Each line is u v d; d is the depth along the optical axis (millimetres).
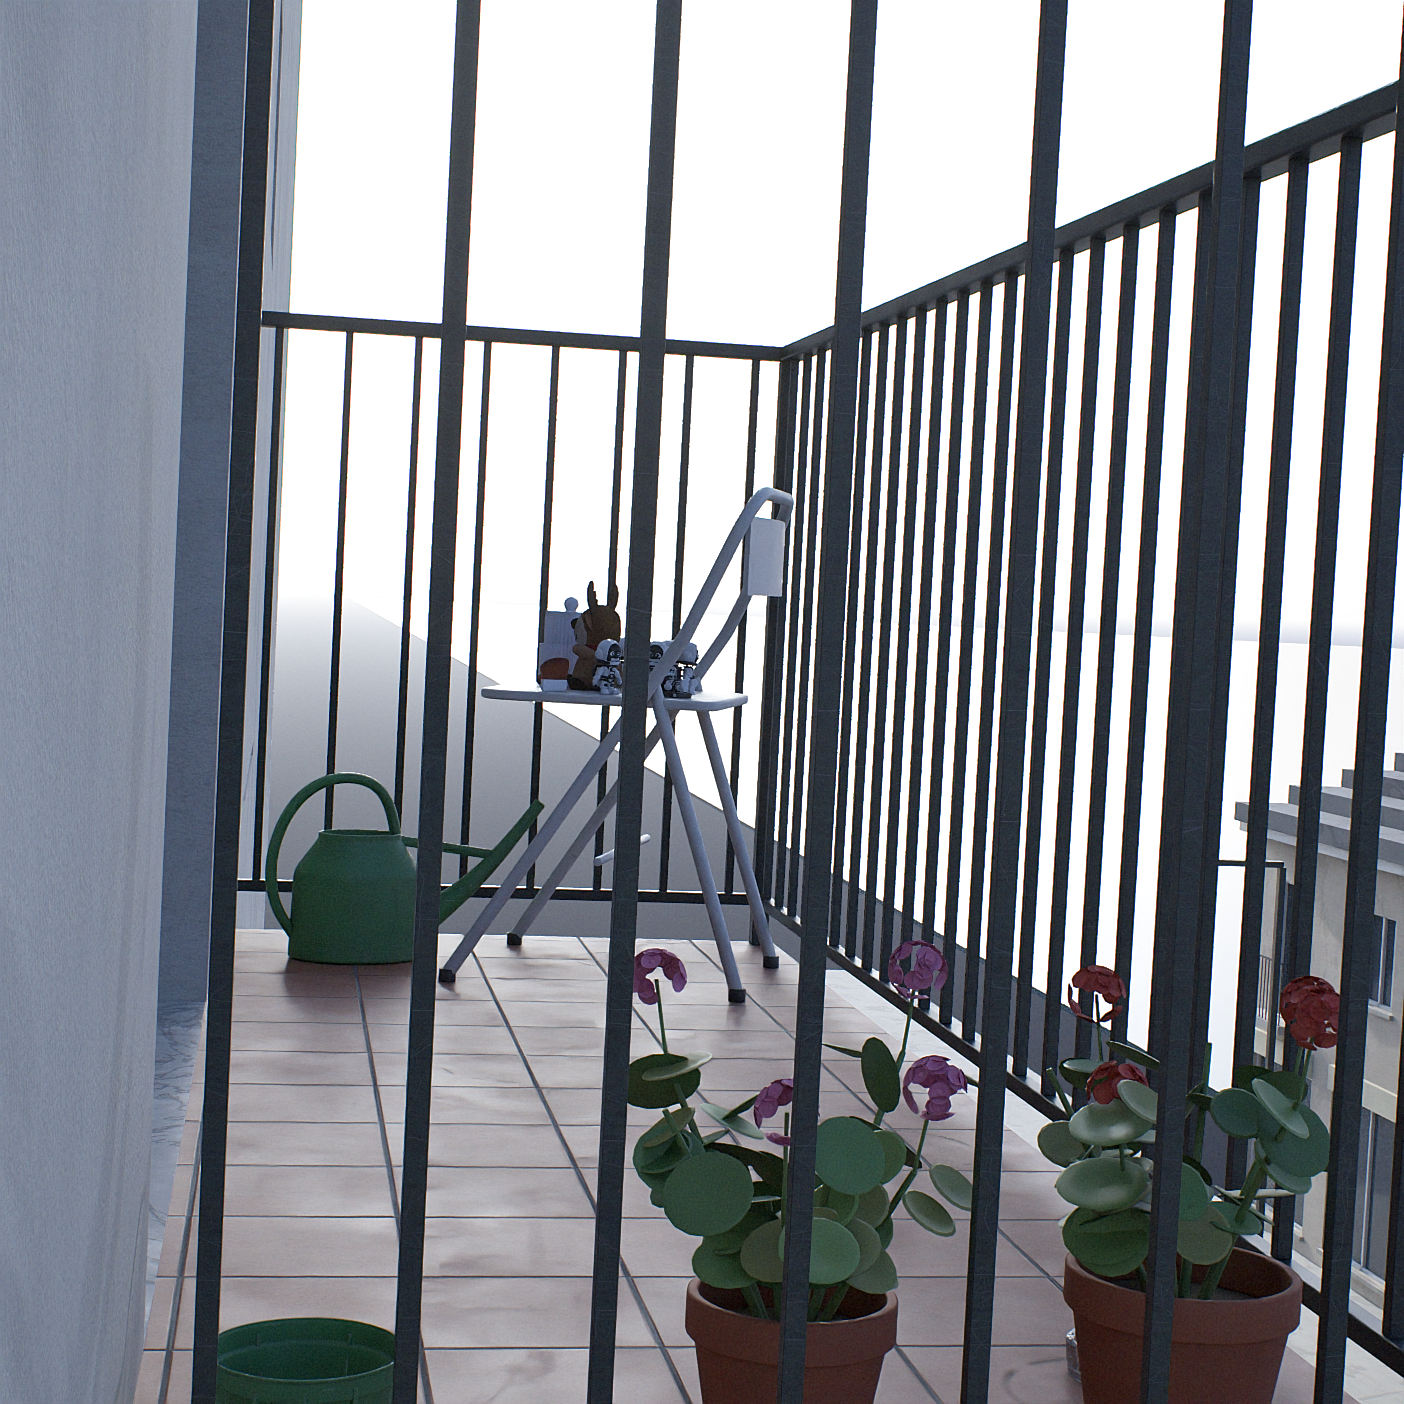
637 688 1425
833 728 1447
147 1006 1750
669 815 4219
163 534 1690
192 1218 2310
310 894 3817
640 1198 2470
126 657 1345
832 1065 3212
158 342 1526
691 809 3666
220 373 3398
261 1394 1520
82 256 965
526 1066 3103
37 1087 925
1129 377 2509
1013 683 1465
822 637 1443
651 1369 1937
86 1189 1211
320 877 3812
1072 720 2630
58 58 839
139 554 1423
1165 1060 1500
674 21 1407
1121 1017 2436
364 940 3820
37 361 813
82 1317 1222
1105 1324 1694
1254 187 2191
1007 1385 1942
